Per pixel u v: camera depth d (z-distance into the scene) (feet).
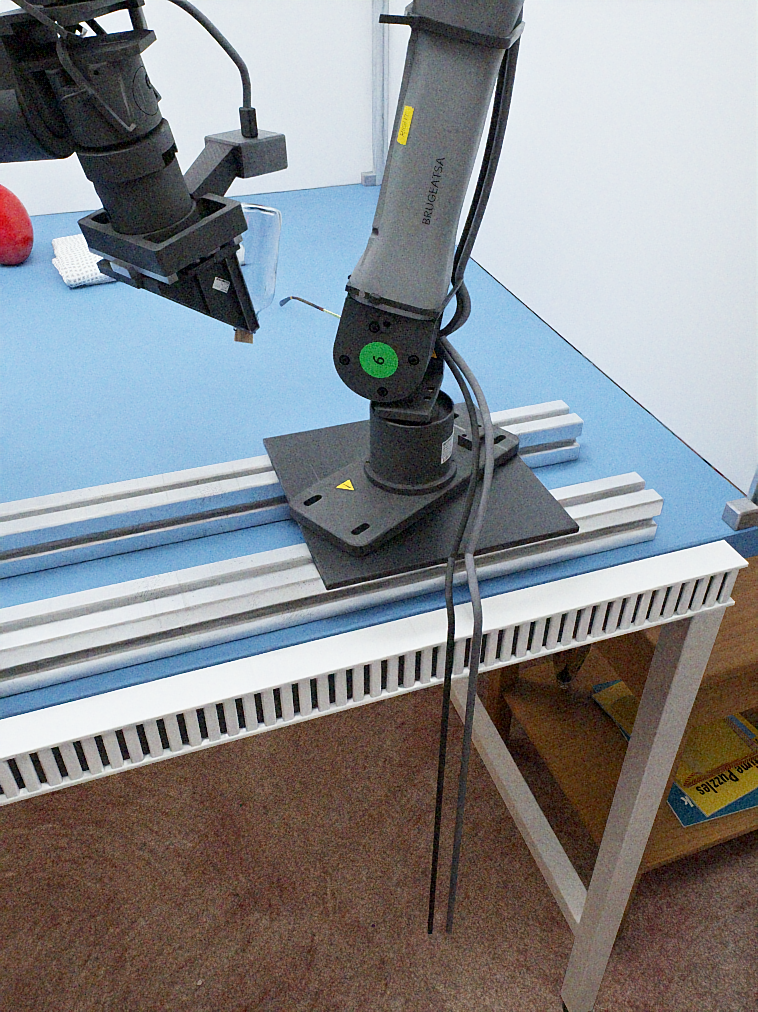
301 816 4.881
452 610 1.764
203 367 2.903
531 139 3.023
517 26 1.529
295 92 4.157
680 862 4.671
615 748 4.544
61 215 4.100
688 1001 4.121
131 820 4.866
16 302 3.312
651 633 3.221
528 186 3.106
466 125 1.525
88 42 1.672
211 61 3.963
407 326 1.772
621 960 4.264
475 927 4.386
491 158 1.731
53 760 1.722
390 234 1.668
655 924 4.405
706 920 4.425
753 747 4.501
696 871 4.632
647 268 2.536
